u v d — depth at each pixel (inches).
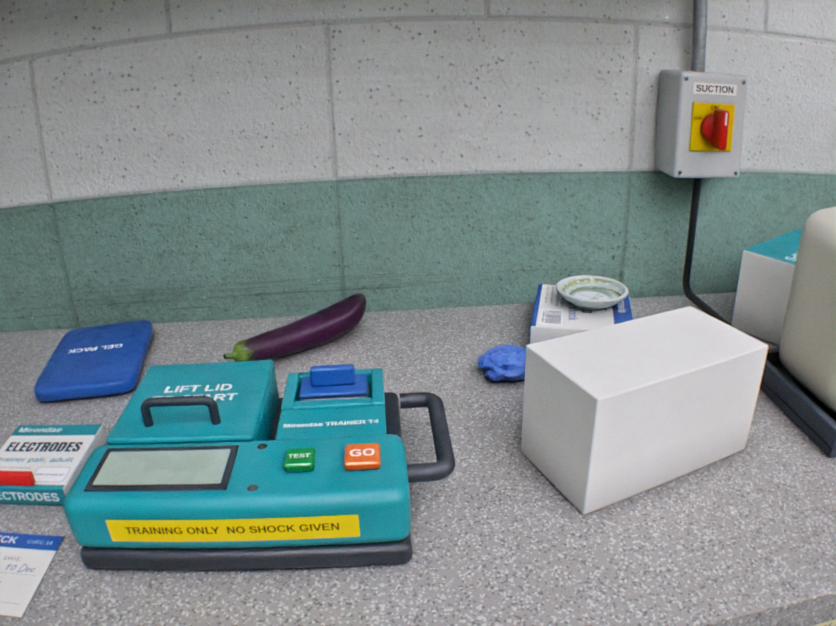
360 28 32.82
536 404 23.29
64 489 21.68
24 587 17.89
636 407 20.50
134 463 19.68
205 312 38.38
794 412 25.76
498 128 35.53
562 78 34.68
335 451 20.49
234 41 32.51
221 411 23.11
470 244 38.06
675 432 21.88
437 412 24.16
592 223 38.11
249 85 33.51
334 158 35.59
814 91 35.71
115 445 20.81
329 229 37.03
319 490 18.67
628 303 33.64
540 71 34.44
